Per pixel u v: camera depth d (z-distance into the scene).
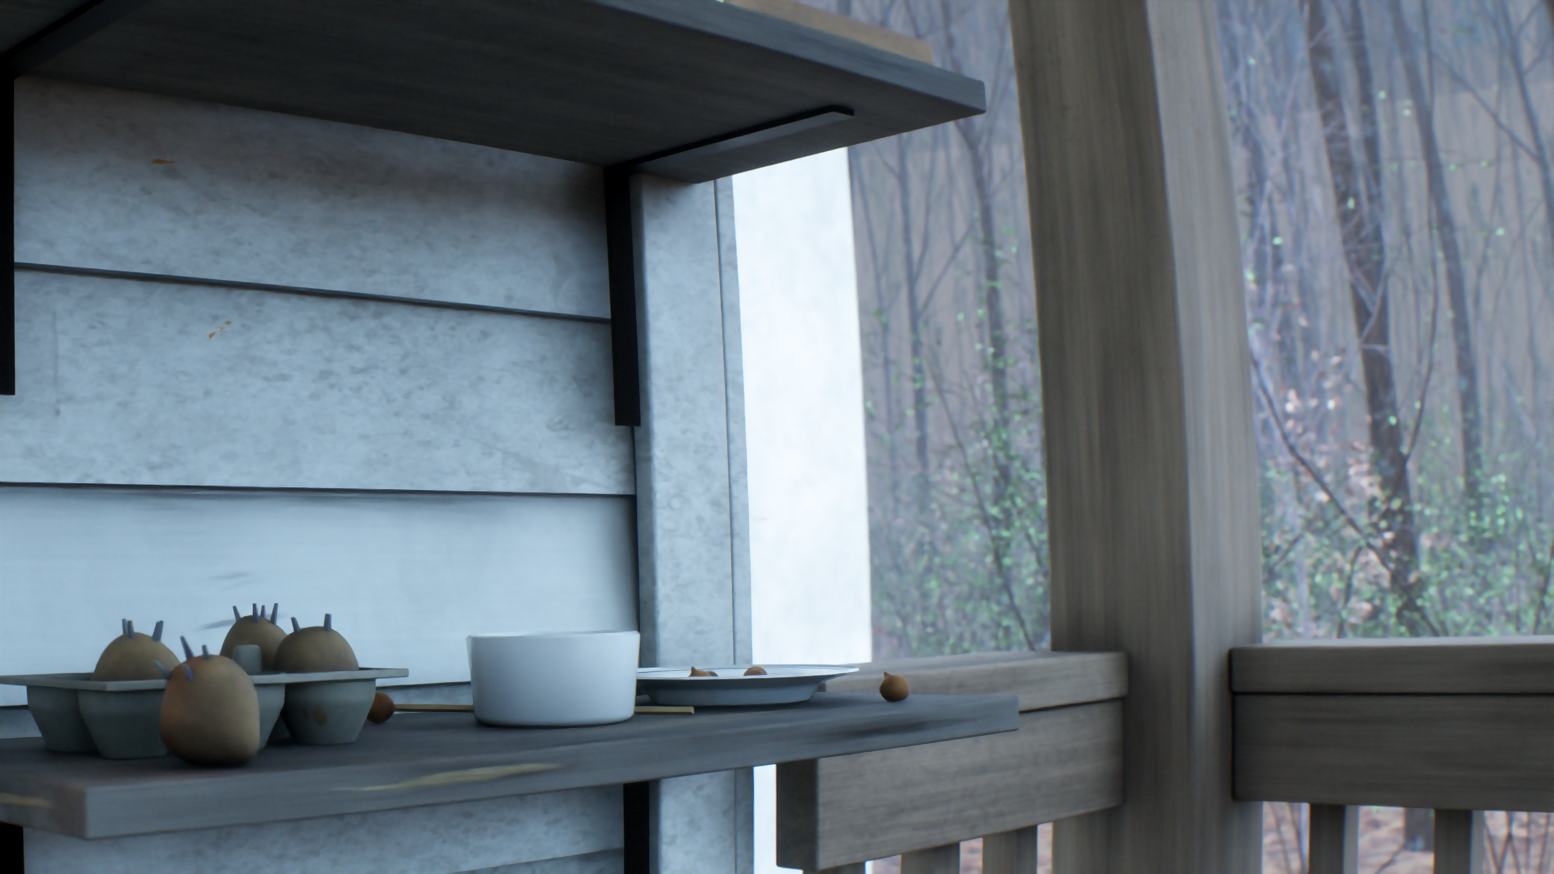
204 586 0.995
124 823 0.660
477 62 0.910
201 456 0.993
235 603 1.004
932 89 0.958
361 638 1.046
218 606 0.998
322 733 0.819
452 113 1.011
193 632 0.987
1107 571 1.380
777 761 0.853
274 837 1.007
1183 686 1.316
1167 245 1.330
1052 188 1.424
